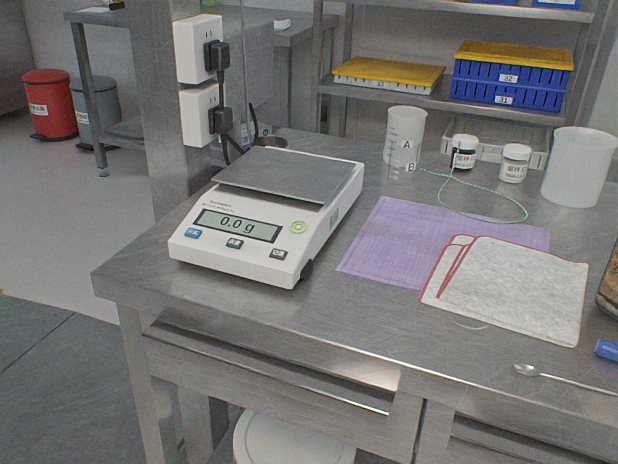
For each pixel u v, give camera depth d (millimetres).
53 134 3149
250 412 998
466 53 1992
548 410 515
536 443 536
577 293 654
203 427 1214
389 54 2515
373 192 899
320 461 917
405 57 2494
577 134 2364
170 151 876
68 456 1311
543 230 798
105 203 2527
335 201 737
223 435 1283
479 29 2320
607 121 2357
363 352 571
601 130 2383
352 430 647
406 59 2496
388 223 804
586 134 2414
